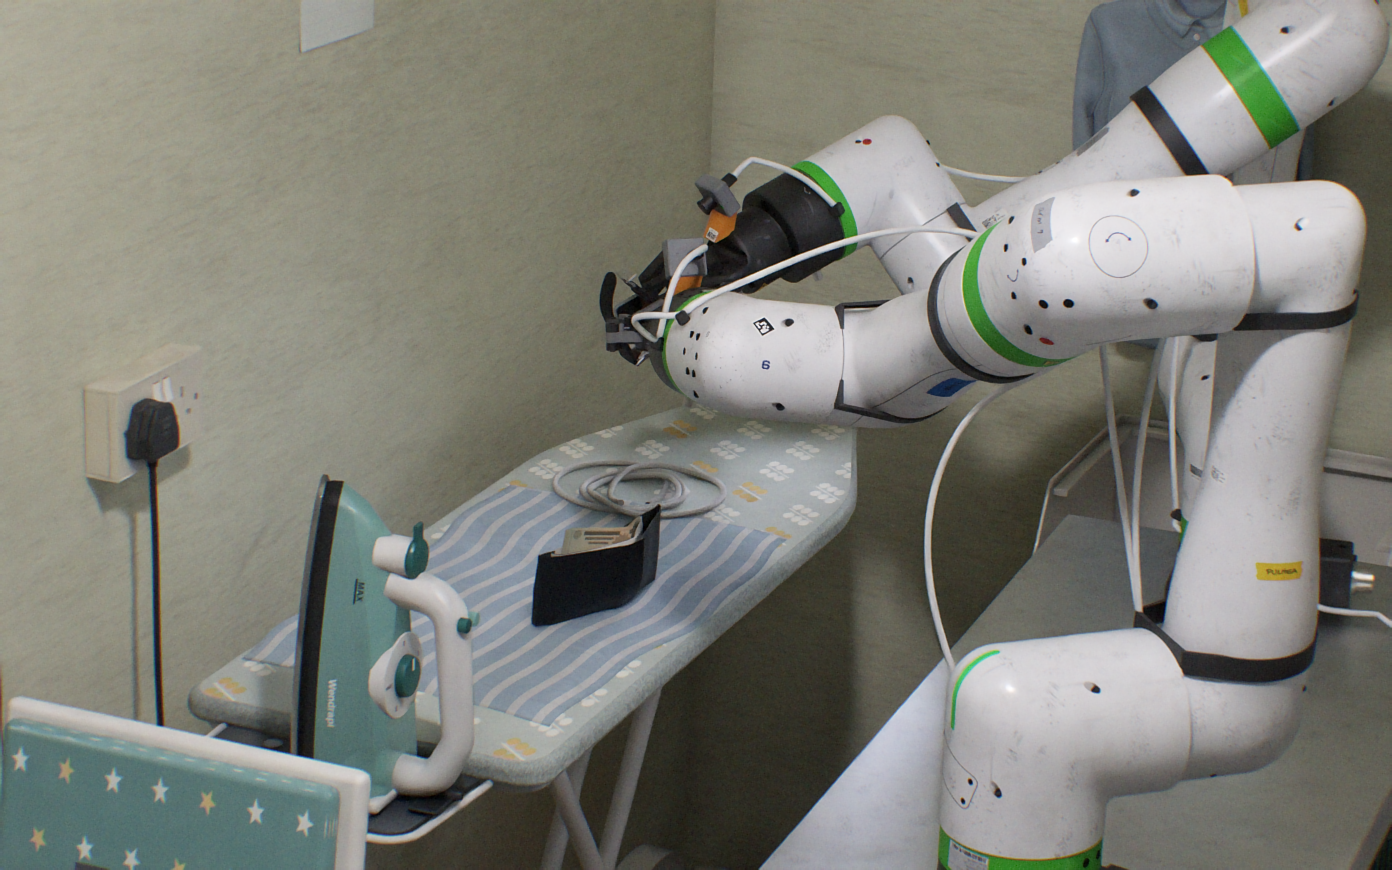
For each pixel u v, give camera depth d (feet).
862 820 10.618
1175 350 12.134
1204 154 11.644
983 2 14.228
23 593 10.528
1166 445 14.324
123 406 10.663
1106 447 14.067
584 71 13.586
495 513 12.510
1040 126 14.282
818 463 13.125
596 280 13.989
